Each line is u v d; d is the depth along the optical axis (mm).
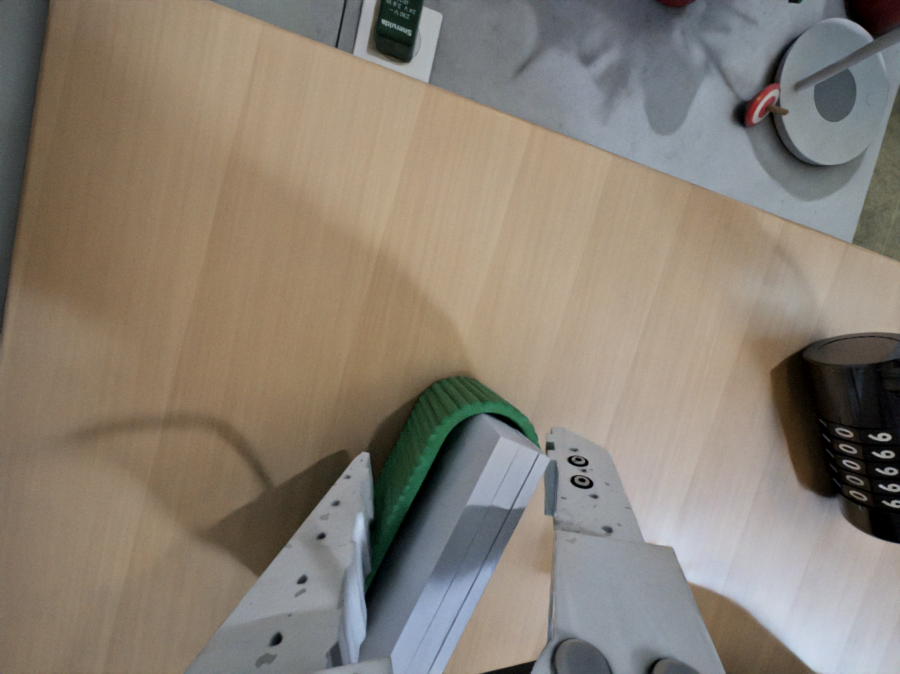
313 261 111
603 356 134
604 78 441
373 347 117
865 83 498
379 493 110
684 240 136
